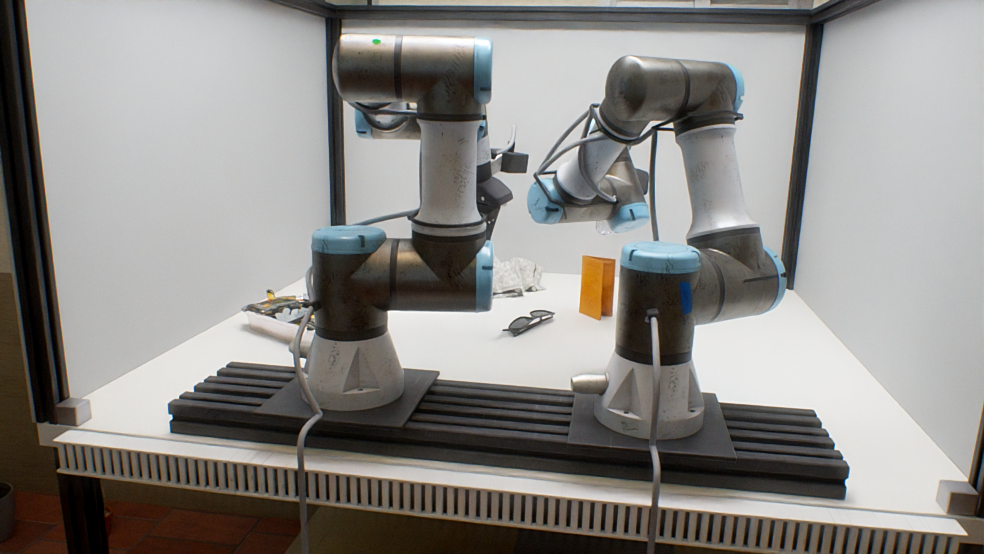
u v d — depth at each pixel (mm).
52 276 873
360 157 1795
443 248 828
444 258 832
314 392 858
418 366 1132
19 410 2190
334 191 1797
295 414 838
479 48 780
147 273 1103
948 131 922
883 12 1181
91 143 966
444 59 775
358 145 1788
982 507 735
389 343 891
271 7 1439
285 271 1578
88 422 903
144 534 2055
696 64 865
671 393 799
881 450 886
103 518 965
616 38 1639
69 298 943
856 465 846
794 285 1667
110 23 986
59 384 900
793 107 1614
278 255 1540
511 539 1706
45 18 872
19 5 796
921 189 997
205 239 1257
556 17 1621
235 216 1354
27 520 2098
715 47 1611
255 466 828
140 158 1070
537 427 836
